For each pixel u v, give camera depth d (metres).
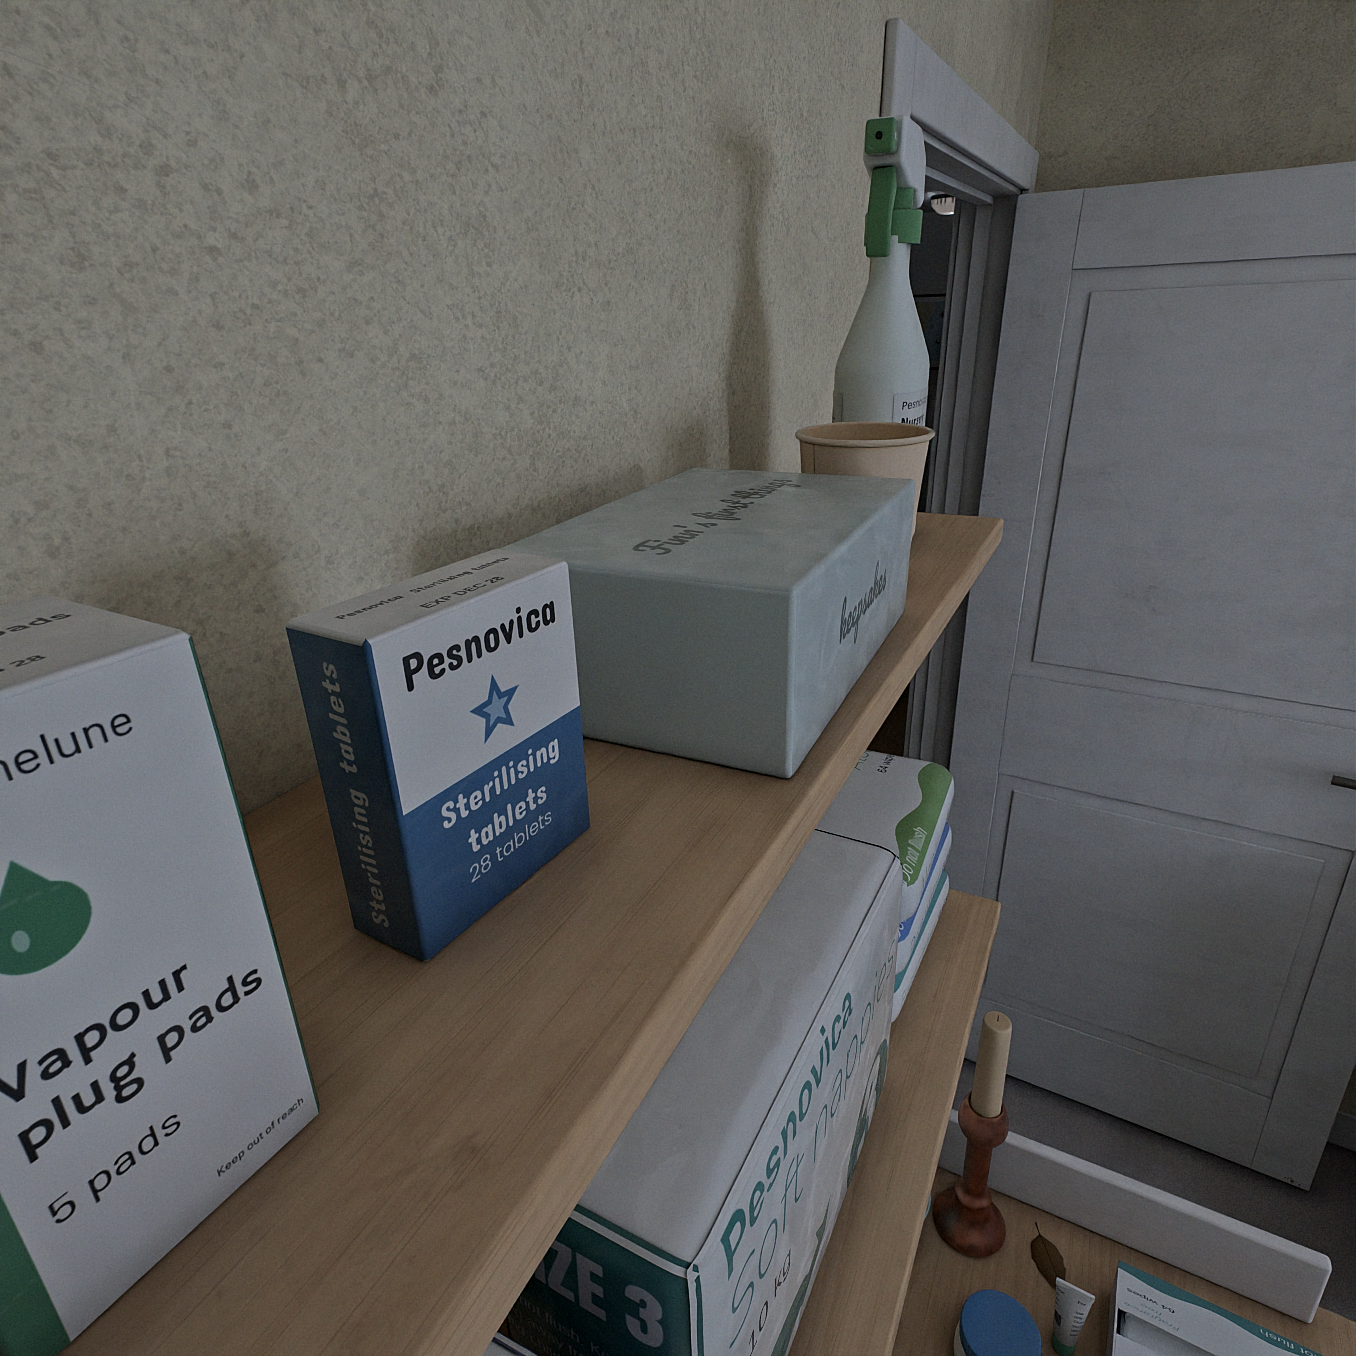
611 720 0.340
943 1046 0.650
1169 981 1.890
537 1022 0.213
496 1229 0.167
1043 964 2.026
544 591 0.245
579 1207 0.333
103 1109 0.148
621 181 0.449
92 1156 0.148
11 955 0.131
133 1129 0.153
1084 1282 0.899
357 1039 0.210
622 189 0.451
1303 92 1.402
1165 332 1.465
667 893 0.258
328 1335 0.152
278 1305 0.156
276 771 0.316
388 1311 0.155
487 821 0.242
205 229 0.263
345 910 0.255
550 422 0.427
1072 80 1.523
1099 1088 2.077
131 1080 0.151
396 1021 0.215
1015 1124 2.075
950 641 1.890
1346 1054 1.765
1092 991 1.990
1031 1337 0.807
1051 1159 0.932
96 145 0.234
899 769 0.733
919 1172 0.559
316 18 0.285
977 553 0.585
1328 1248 1.816
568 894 0.259
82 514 0.244
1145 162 1.518
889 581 0.424
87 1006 0.142
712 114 0.522
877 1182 0.554
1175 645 1.634
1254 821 1.682
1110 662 1.702
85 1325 0.153
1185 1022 1.908
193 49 0.253
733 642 0.302
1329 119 1.400
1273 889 1.714
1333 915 1.678
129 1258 0.158
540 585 0.243
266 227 0.280
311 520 0.311
